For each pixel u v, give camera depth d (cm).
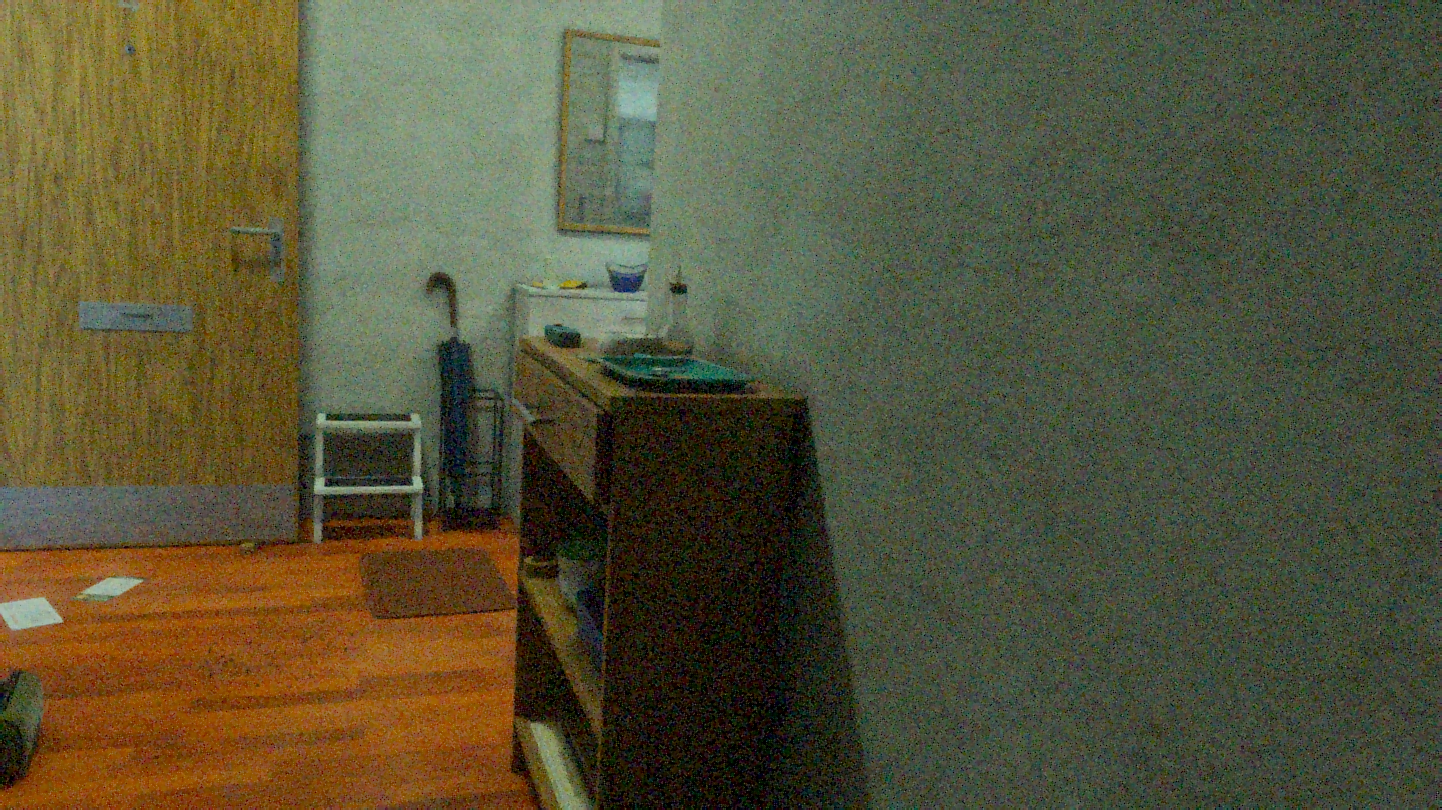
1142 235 79.8
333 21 356.5
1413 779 59.3
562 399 152.4
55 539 326.2
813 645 135.5
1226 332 72.1
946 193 106.0
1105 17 83.9
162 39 313.0
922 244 110.4
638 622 135.4
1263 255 69.2
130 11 309.3
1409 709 59.5
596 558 190.1
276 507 345.0
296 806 193.2
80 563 316.6
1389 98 60.9
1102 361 83.9
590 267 398.7
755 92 156.3
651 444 132.0
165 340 326.7
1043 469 91.0
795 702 140.8
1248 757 70.1
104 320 320.2
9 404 316.3
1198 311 74.5
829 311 131.7
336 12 356.4
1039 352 91.6
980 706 99.8
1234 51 71.6
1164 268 77.6
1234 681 71.2
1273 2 68.6
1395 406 60.4
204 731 218.9
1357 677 62.6
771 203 150.0
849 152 126.7
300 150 359.8
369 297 374.9
